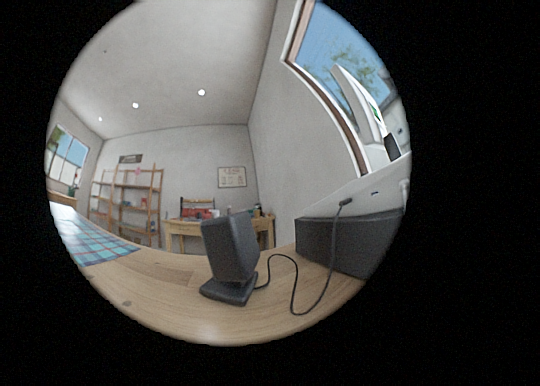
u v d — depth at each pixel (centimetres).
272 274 13.5
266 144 152.5
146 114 188.6
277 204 119.6
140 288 6.2
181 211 162.8
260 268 16.8
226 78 146.0
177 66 114.7
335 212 12.6
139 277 8.8
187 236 154.6
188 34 73.2
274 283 10.6
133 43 55.9
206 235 12.5
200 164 209.3
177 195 182.8
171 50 88.8
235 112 219.3
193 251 144.0
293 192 89.2
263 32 73.8
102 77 72.2
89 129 153.5
